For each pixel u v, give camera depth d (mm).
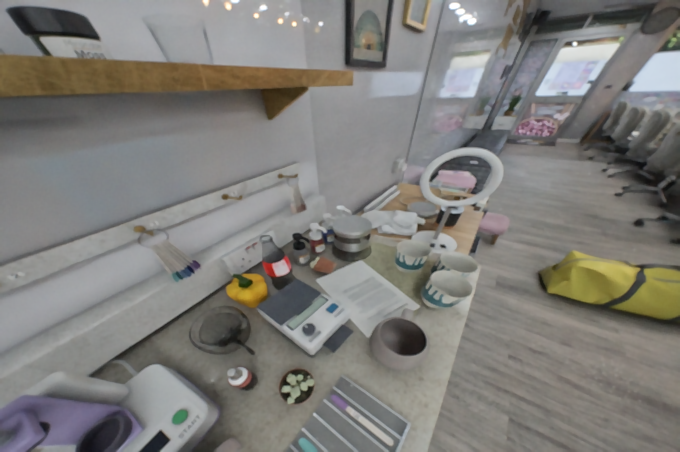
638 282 1191
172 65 198
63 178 276
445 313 482
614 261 1278
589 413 927
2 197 246
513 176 3245
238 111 413
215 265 466
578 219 2199
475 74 1899
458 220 1048
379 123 920
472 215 1083
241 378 331
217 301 532
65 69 155
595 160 3736
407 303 503
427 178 706
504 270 1643
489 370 1078
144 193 351
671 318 1206
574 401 963
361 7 560
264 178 517
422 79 1074
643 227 2044
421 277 570
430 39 956
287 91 402
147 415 307
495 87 3344
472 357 1131
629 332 1213
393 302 506
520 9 2237
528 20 3035
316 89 568
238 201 501
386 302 507
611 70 3912
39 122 244
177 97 331
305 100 528
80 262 325
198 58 331
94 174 296
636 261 1674
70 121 261
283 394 335
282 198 614
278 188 584
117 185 320
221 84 236
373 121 873
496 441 865
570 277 1336
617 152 4083
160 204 376
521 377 1048
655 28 3443
